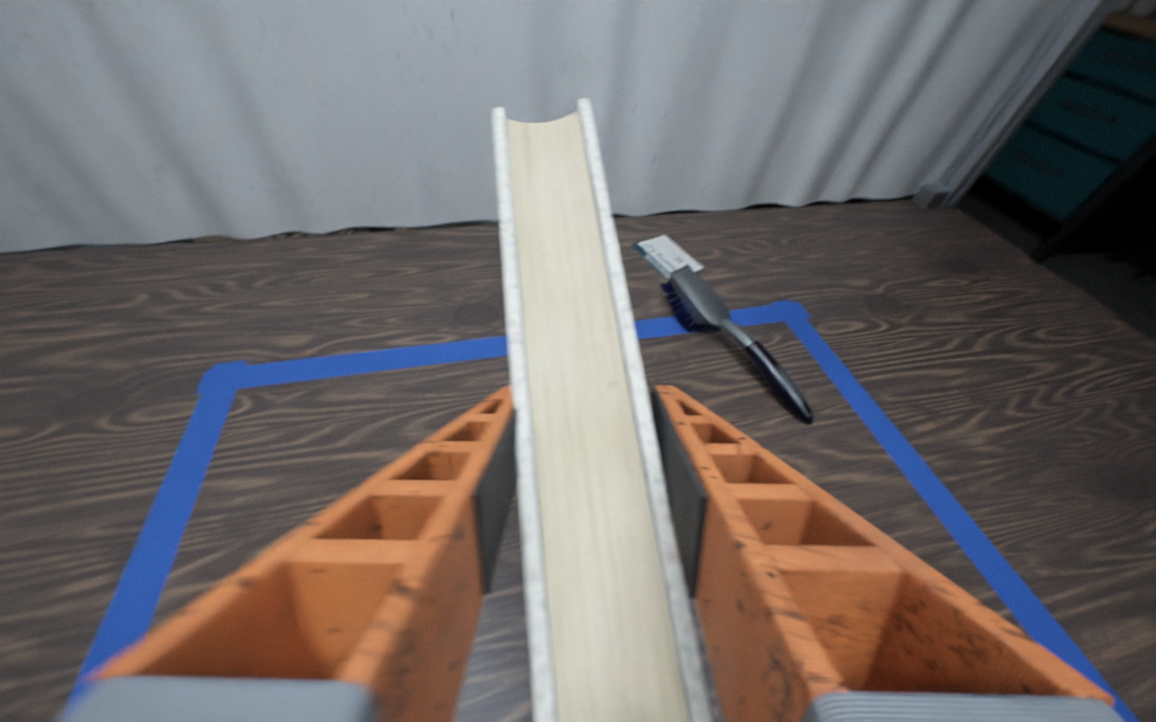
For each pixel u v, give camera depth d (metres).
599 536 0.087
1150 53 1.602
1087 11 0.633
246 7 0.468
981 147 0.787
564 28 0.552
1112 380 0.571
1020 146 2.019
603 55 0.574
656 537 0.084
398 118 0.578
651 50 0.586
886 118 0.742
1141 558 0.411
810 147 0.756
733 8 0.571
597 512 0.088
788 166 0.785
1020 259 0.761
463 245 0.678
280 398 0.467
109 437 0.423
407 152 0.614
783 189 0.819
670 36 0.573
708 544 0.058
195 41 0.483
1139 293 1.975
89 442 0.419
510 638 0.334
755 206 1.097
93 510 0.377
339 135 0.587
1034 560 0.403
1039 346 0.607
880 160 0.822
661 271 0.665
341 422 0.452
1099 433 0.509
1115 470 0.476
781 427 0.485
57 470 0.398
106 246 1.710
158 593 0.339
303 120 0.562
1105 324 0.651
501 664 0.323
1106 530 0.428
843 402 0.515
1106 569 0.402
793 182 0.805
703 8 0.558
